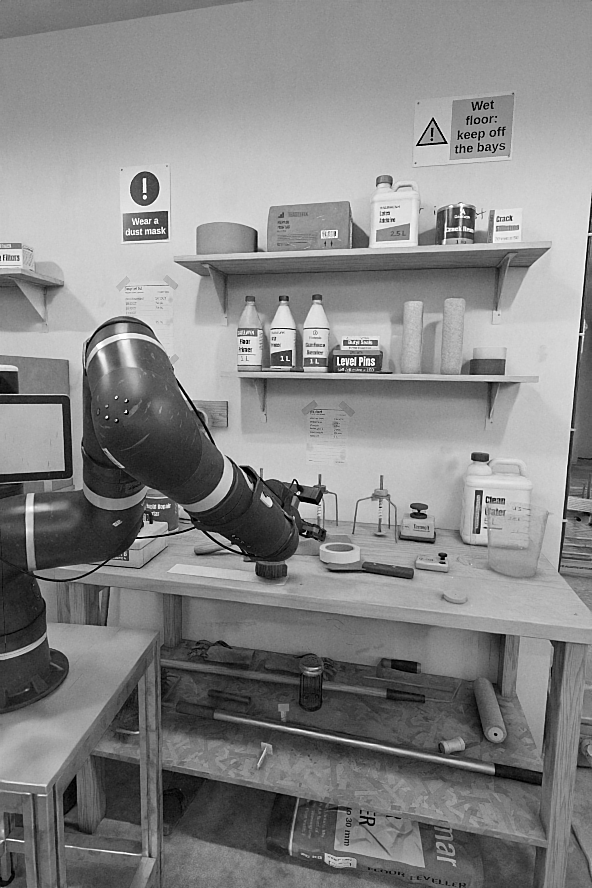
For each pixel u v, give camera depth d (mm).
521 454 1587
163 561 1321
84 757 818
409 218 1448
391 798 1205
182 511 1710
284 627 1841
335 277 1651
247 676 1656
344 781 1254
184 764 1299
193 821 1431
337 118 1591
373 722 1472
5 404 866
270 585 1179
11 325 1947
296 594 1133
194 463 561
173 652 1828
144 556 1286
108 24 1720
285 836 1301
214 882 1259
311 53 1585
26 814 716
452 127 1517
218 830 1404
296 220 1479
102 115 1763
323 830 1307
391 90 1546
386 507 1704
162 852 1213
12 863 1253
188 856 1326
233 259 1498
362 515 1726
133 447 511
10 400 869
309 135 1616
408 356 1543
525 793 1227
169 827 1369
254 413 1769
